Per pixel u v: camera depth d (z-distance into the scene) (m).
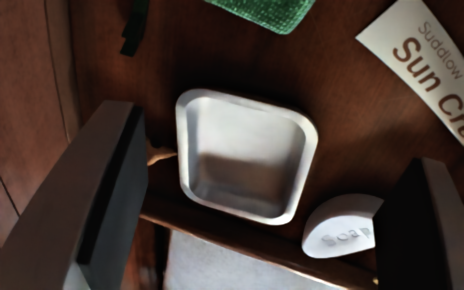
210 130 0.302
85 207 0.052
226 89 0.255
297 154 0.286
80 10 0.233
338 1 0.180
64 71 0.279
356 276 0.387
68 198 0.053
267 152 0.302
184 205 0.400
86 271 0.051
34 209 0.051
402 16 0.169
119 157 0.059
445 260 0.055
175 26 0.230
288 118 0.267
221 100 0.248
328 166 0.296
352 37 0.198
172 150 0.331
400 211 0.071
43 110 0.274
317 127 0.268
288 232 0.389
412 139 0.243
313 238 0.332
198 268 0.643
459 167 0.244
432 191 0.062
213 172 0.344
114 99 0.307
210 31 0.227
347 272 0.388
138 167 0.071
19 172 0.274
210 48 0.239
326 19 0.194
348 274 0.387
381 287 0.074
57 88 0.281
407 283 0.063
